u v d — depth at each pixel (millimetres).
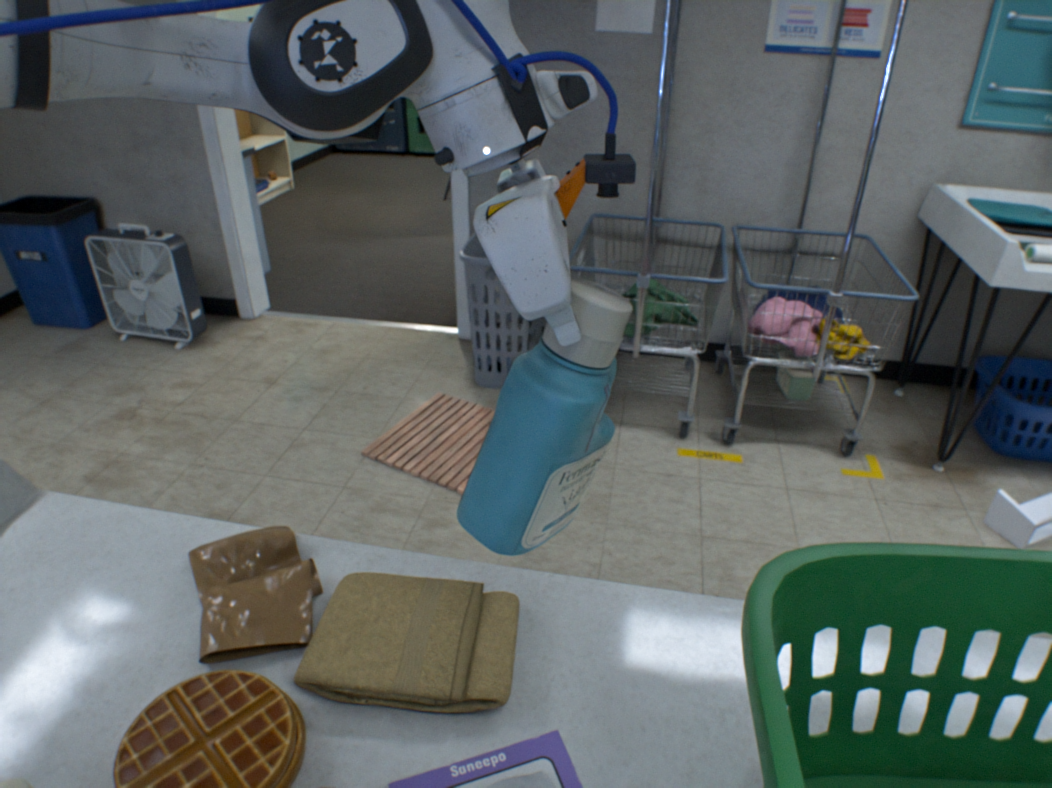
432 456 2496
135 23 451
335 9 386
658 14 2507
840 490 2371
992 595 580
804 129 2608
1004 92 2385
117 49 448
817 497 2338
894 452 2570
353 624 792
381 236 4746
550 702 750
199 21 472
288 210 5306
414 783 599
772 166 2701
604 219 2946
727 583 1995
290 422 2714
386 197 5636
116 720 716
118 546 948
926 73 2425
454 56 429
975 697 748
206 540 963
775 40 2470
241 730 672
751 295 2881
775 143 2656
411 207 5378
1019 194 2497
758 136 2655
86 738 696
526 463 565
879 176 2638
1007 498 2128
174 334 3337
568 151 2830
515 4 2584
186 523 993
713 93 2609
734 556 2092
